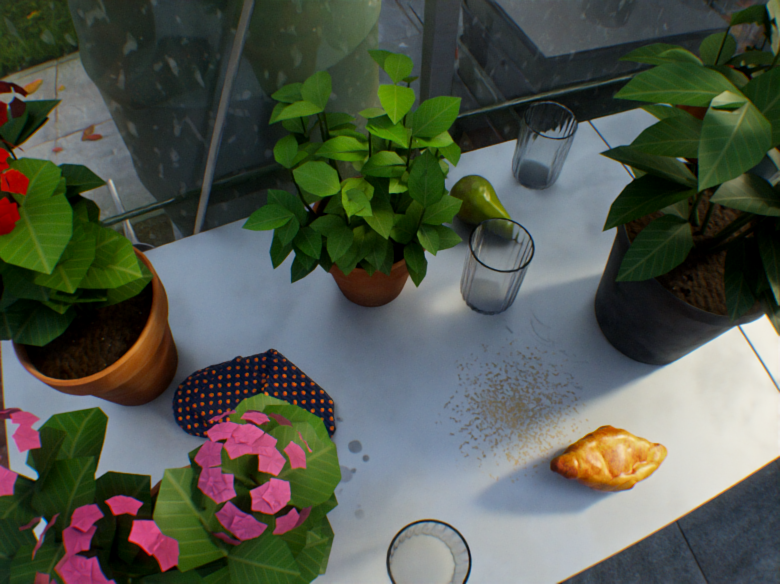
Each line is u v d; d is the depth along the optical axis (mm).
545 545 507
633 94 298
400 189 420
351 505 524
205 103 698
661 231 414
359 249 471
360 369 593
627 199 373
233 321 617
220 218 915
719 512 1304
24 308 377
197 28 617
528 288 645
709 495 528
